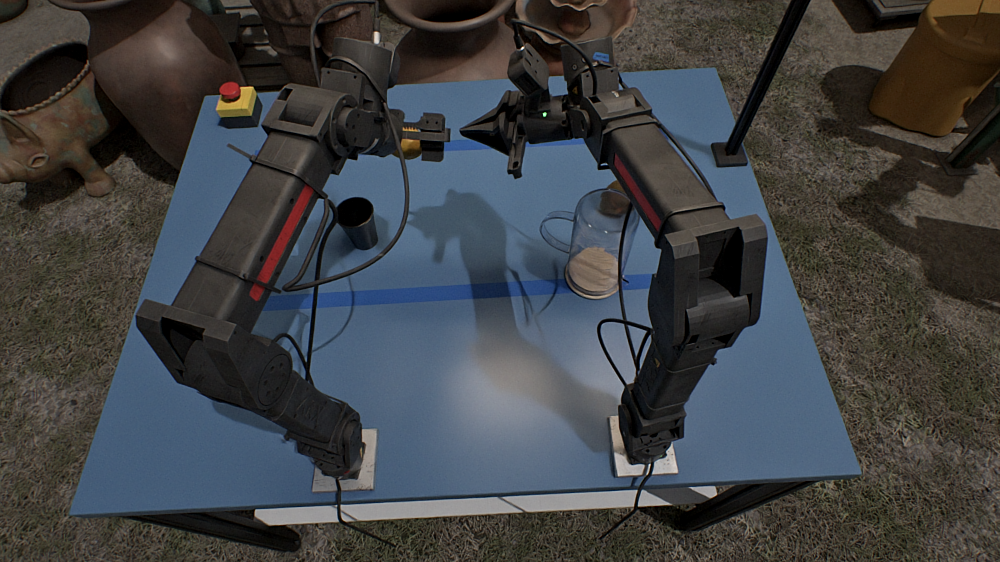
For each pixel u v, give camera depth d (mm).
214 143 1180
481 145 1152
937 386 1708
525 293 971
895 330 1801
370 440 836
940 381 1711
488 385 889
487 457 832
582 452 831
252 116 1176
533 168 1116
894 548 1490
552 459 827
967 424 1654
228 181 1125
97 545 1563
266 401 494
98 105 2065
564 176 1103
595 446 835
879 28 2578
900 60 2156
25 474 1667
